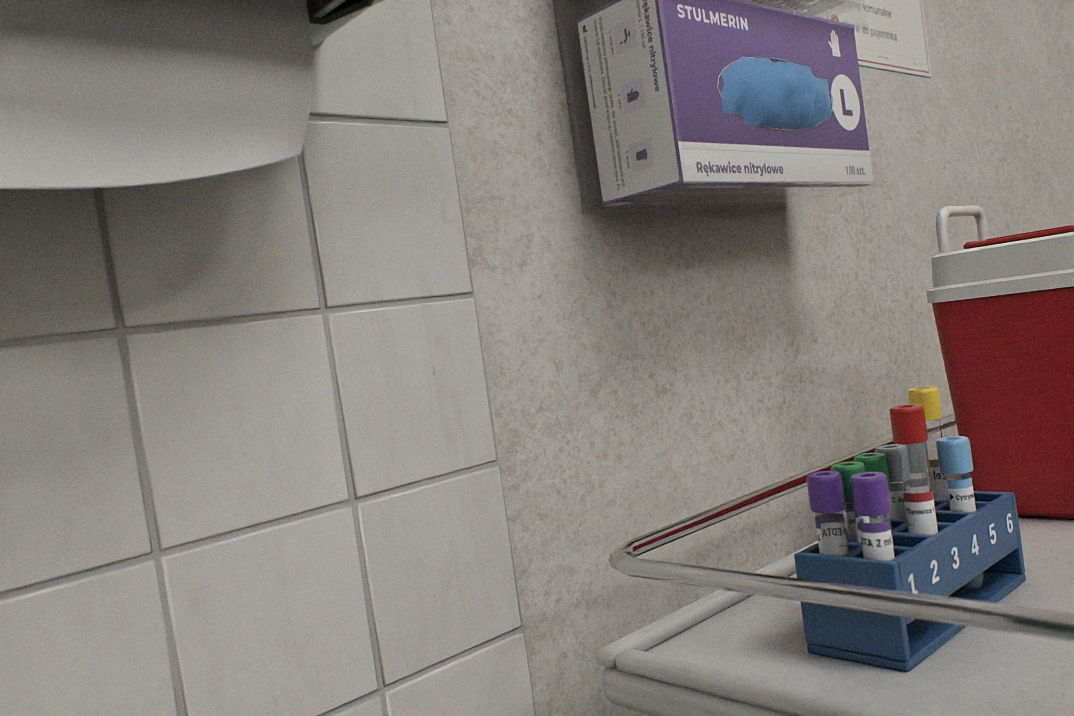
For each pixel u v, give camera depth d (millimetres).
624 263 627
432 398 502
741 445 703
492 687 516
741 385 708
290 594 439
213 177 428
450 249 518
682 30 560
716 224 701
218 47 362
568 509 576
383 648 471
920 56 956
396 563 479
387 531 477
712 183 570
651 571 432
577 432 586
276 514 437
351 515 464
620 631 599
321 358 458
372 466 474
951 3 1020
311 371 454
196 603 409
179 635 403
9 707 358
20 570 364
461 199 536
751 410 715
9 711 358
